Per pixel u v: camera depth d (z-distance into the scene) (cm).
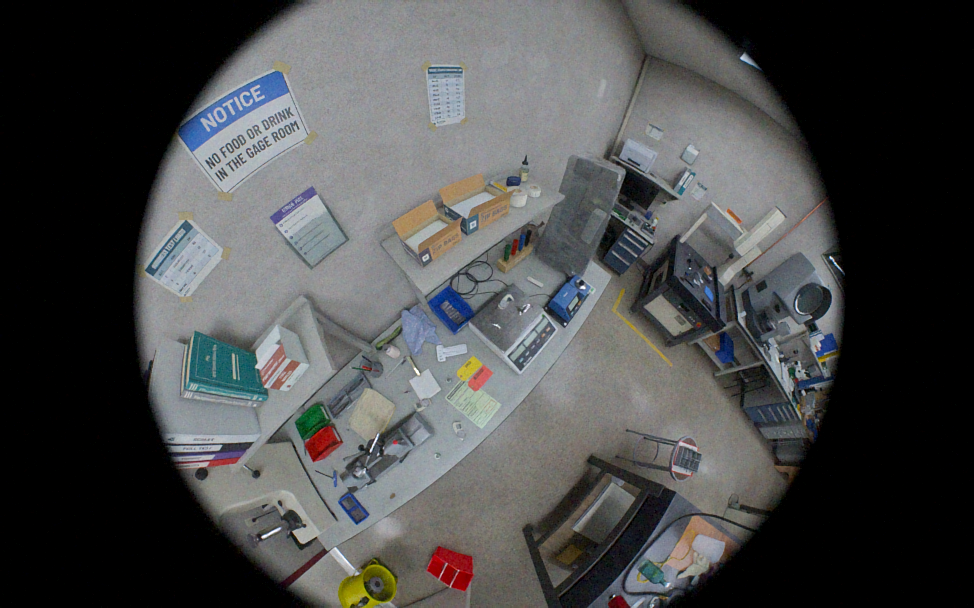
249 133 10.8
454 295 95.3
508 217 62.5
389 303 84.0
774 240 58.7
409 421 61.8
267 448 35.0
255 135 12.0
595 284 107.0
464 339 88.5
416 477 55.3
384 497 47.9
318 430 57.0
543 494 104.4
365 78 20.0
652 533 27.2
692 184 114.5
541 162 94.9
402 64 22.0
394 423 66.9
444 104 38.1
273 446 38.7
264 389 27.8
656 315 168.2
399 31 14.3
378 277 69.0
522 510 96.9
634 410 137.8
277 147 17.4
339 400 66.9
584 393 150.5
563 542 60.6
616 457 115.1
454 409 72.4
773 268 68.2
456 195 56.5
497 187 72.2
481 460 121.8
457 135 50.1
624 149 128.4
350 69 16.3
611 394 148.3
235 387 18.7
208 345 15.4
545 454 123.9
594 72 55.1
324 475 47.2
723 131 54.9
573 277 97.6
